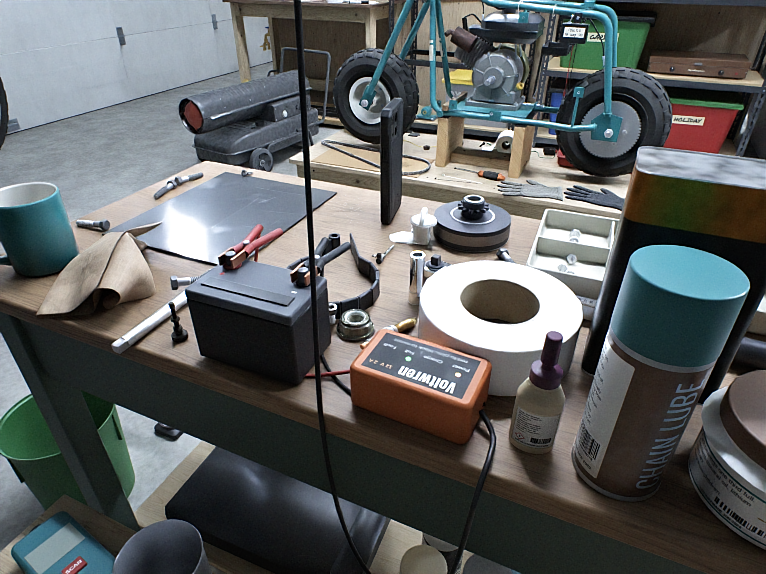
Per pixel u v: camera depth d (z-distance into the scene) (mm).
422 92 4090
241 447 593
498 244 697
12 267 660
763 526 337
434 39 1810
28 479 1104
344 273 649
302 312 452
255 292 462
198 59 5338
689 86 2946
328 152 2108
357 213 798
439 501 488
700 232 368
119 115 4301
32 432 1225
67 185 3004
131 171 3197
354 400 453
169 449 1406
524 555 475
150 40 4763
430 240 723
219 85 5282
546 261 666
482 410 434
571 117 1742
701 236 369
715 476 360
